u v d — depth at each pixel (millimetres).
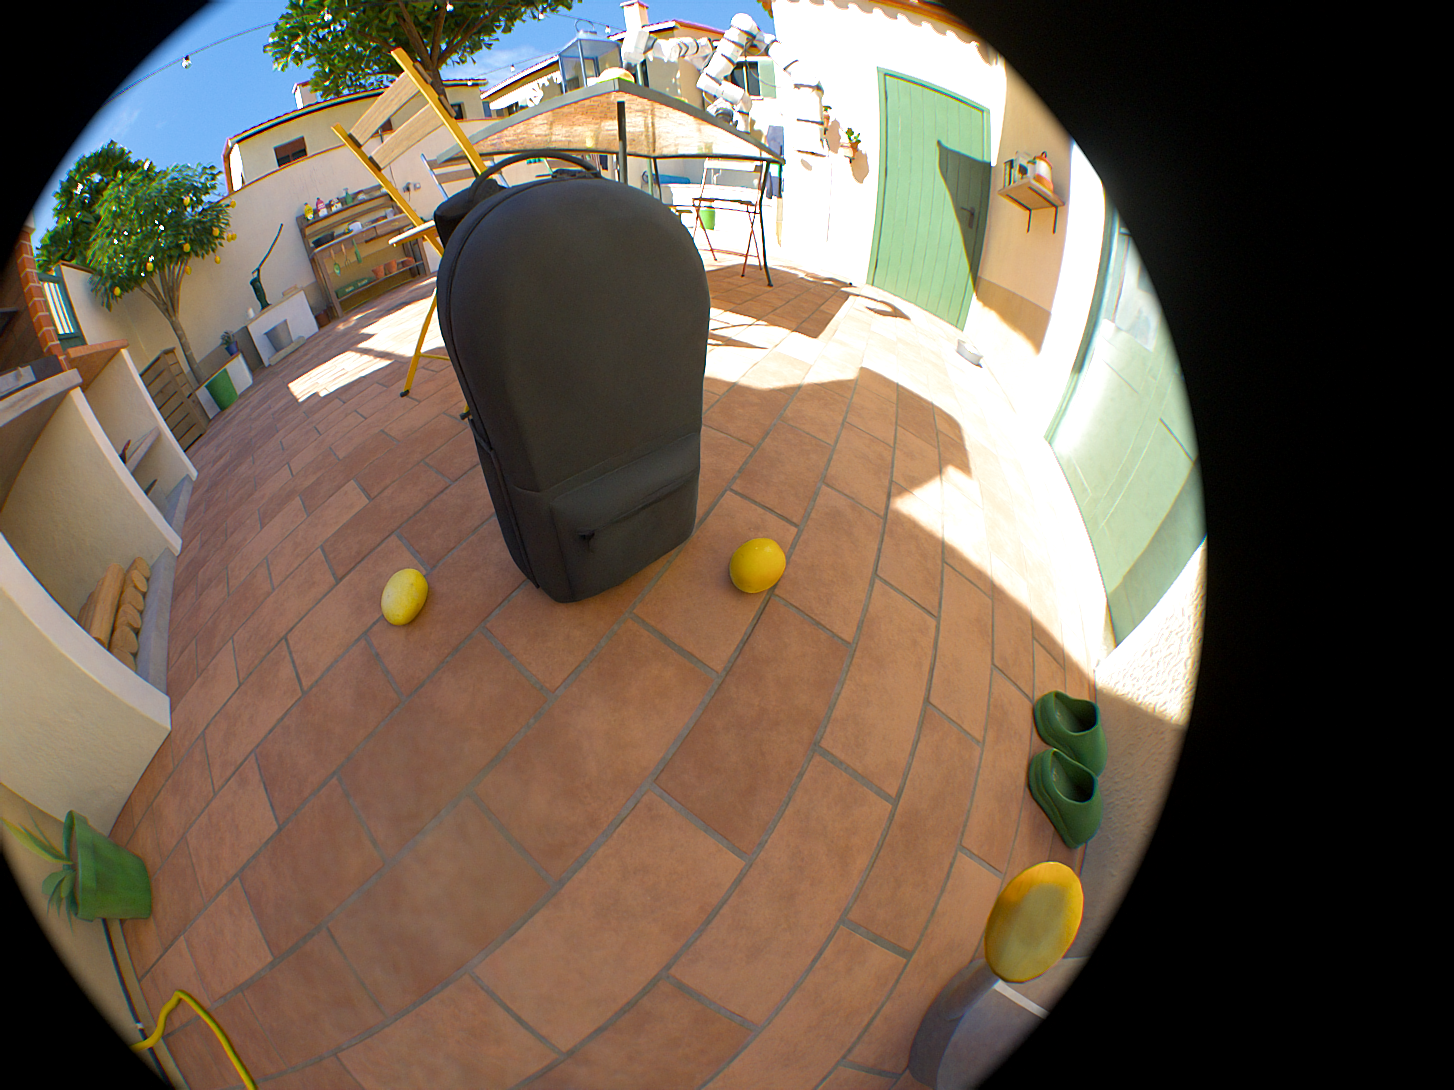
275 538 692
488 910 273
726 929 232
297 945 215
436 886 289
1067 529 356
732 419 708
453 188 3318
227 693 450
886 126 771
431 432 829
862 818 262
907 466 573
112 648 375
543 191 194
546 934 255
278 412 1329
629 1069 141
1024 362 612
